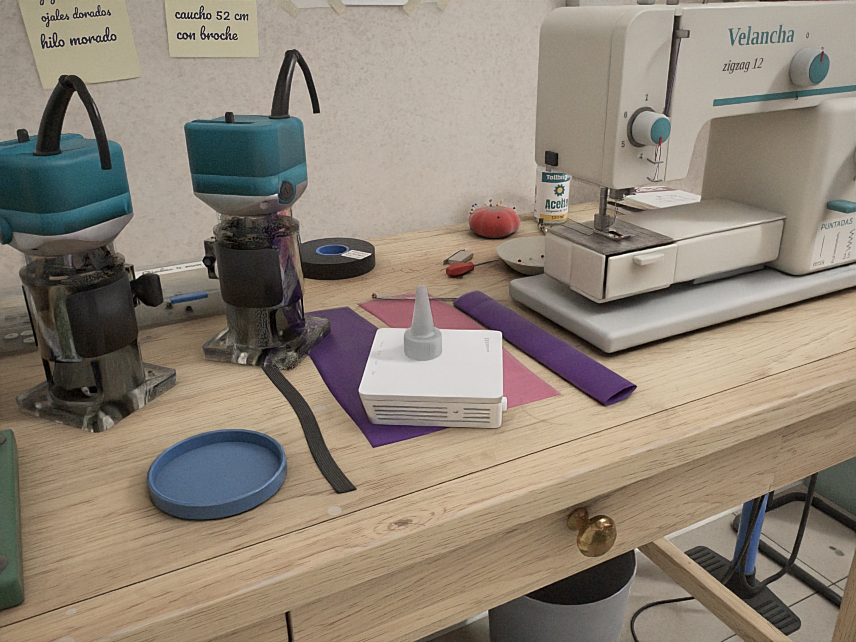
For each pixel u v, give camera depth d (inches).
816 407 24.45
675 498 25.15
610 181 24.77
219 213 25.02
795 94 27.17
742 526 54.43
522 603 42.21
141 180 34.17
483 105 40.94
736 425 22.74
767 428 23.56
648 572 58.91
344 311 30.53
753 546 54.53
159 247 35.57
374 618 20.60
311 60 35.84
